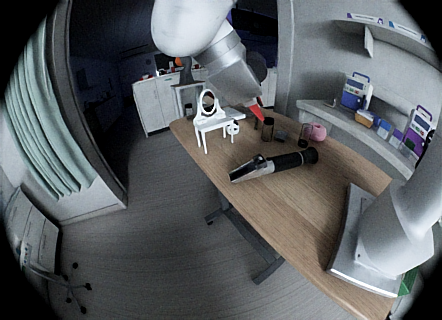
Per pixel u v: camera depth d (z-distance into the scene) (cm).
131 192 123.3
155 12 5.6
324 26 47.0
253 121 43.9
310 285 53.8
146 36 242.0
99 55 204.7
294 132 37.8
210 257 78.7
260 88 18.7
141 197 119.0
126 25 127.0
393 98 29.6
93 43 116.2
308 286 53.6
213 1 5.5
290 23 67.0
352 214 14.2
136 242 81.7
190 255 79.3
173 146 191.7
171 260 74.8
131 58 440.0
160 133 230.7
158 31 7.5
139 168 154.7
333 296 7.2
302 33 66.9
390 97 31.4
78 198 72.3
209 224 97.7
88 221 85.4
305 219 16.8
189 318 41.5
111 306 30.2
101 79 283.3
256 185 22.7
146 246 80.6
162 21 6.5
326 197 19.3
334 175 23.1
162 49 9.6
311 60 75.8
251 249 82.7
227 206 98.9
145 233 89.5
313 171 24.5
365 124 36.0
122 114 410.7
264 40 464.8
